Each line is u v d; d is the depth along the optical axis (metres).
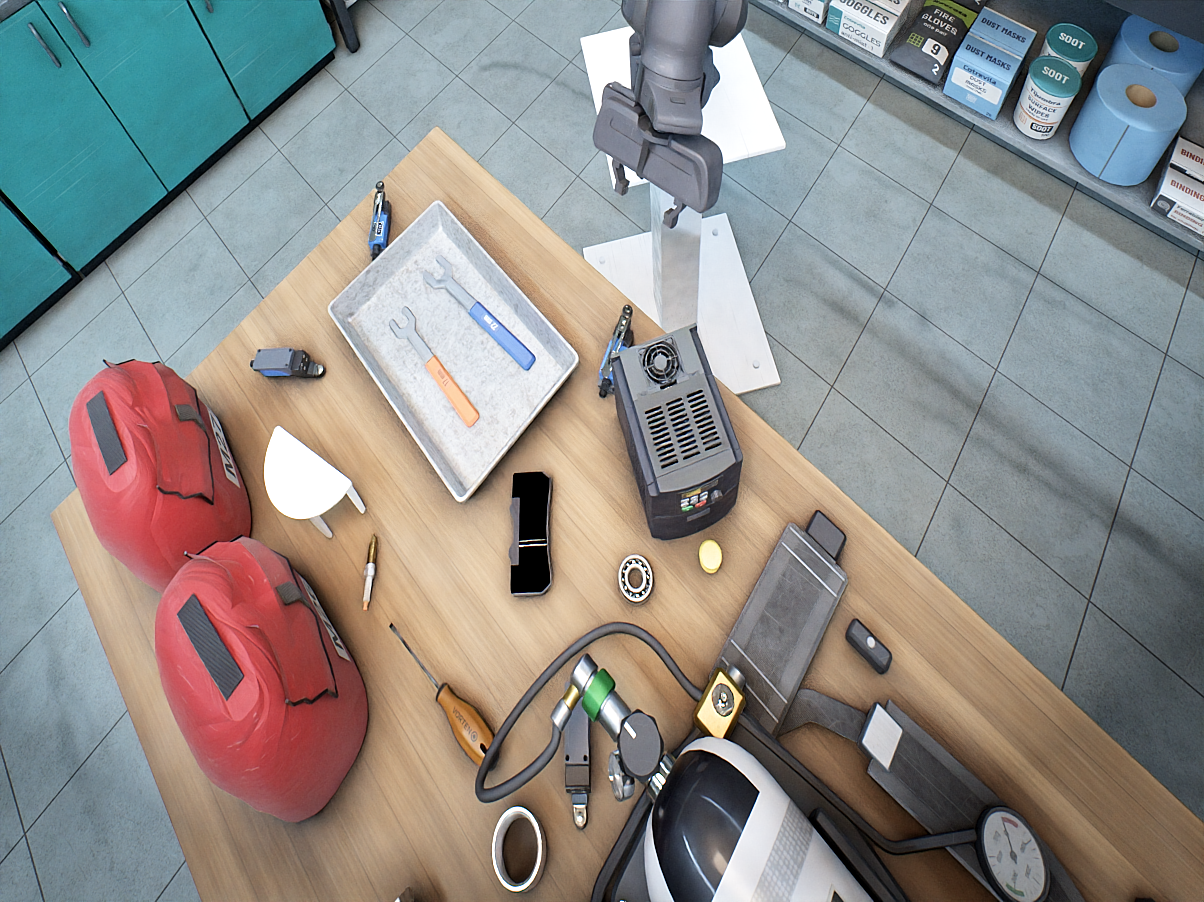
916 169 2.321
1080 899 0.767
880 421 1.895
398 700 0.948
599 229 2.325
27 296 2.227
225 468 1.069
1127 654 1.572
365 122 2.696
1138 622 1.601
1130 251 2.085
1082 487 1.758
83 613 1.839
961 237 2.168
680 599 0.978
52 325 2.336
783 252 2.206
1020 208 2.201
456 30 2.927
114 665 1.007
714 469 0.912
